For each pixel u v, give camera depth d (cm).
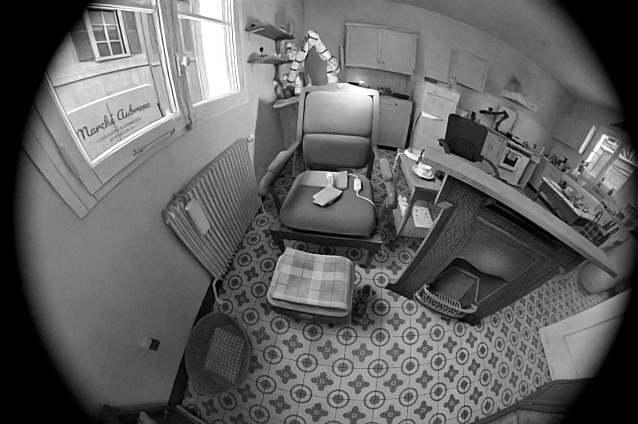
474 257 53.8
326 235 96.4
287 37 103.9
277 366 68.2
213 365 57.9
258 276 110.8
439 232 59.6
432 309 79.7
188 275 71.1
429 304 80.7
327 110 101.1
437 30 126.6
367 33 144.4
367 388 58.8
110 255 27.3
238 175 102.1
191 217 60.5
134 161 35.5
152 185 47.2
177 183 62.2
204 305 81.4
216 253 87.1
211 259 79.4
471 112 203.2
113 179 27.8
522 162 178.2
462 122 123.9
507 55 103.2
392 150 260.8
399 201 134.2
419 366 64.0
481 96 175.6
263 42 94.3
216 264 83.8
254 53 90.5
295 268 77.8
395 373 63.5
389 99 199.7
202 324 75.9
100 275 22.1
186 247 71.1
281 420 43.6
